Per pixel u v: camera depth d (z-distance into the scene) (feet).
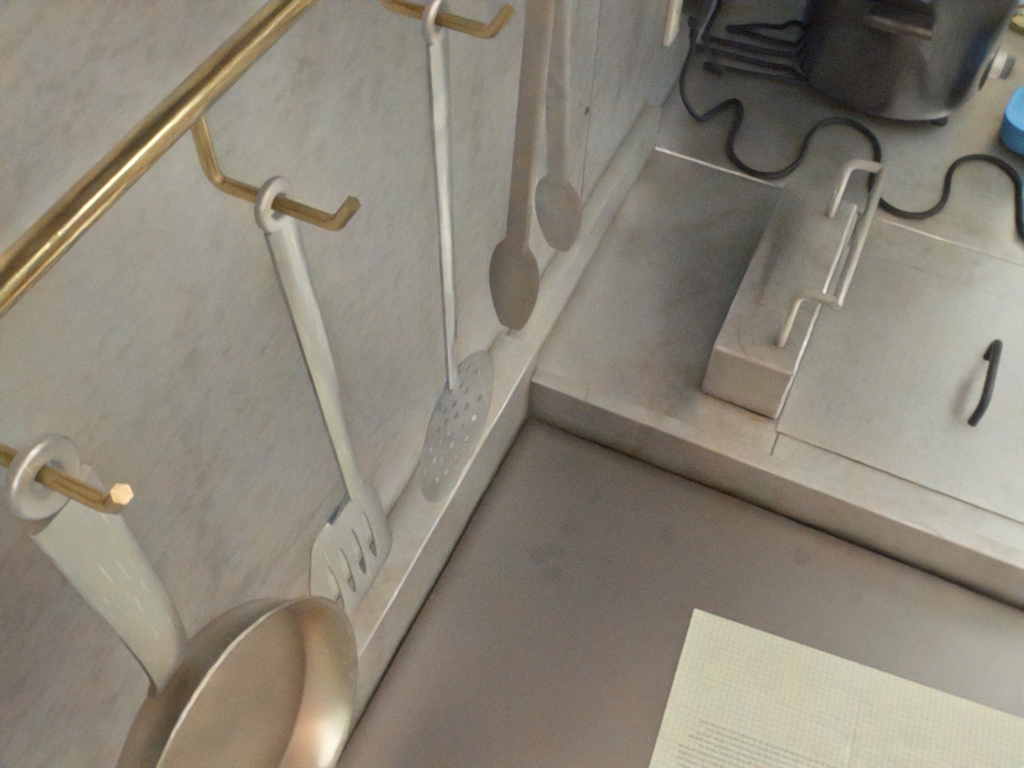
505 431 3.059
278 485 1.998
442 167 1.557
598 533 3.012
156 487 1.576
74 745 1.620
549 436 3.211
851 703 2.717
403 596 2.655
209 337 1.563
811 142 4.034
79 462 0.968
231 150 1.437
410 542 2.670
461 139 2.237
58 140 1.119
